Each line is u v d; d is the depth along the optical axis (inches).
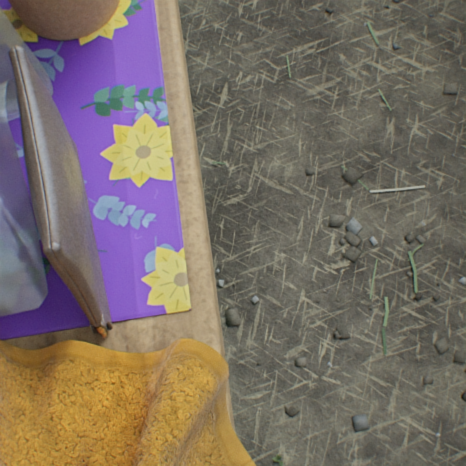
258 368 48.81
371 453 46.41
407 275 50.13
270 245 51.74
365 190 52.60
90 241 14.71
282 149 54.27
